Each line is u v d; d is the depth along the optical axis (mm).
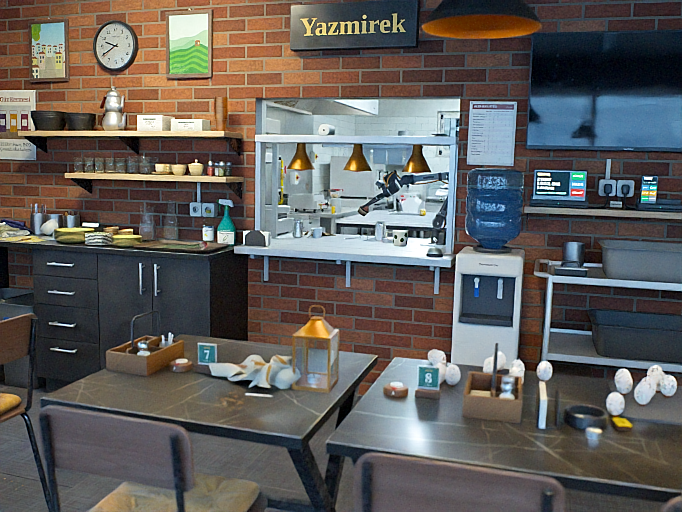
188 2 3882
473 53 3448
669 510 1155
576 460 1474
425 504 1296
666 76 3124
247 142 3877
